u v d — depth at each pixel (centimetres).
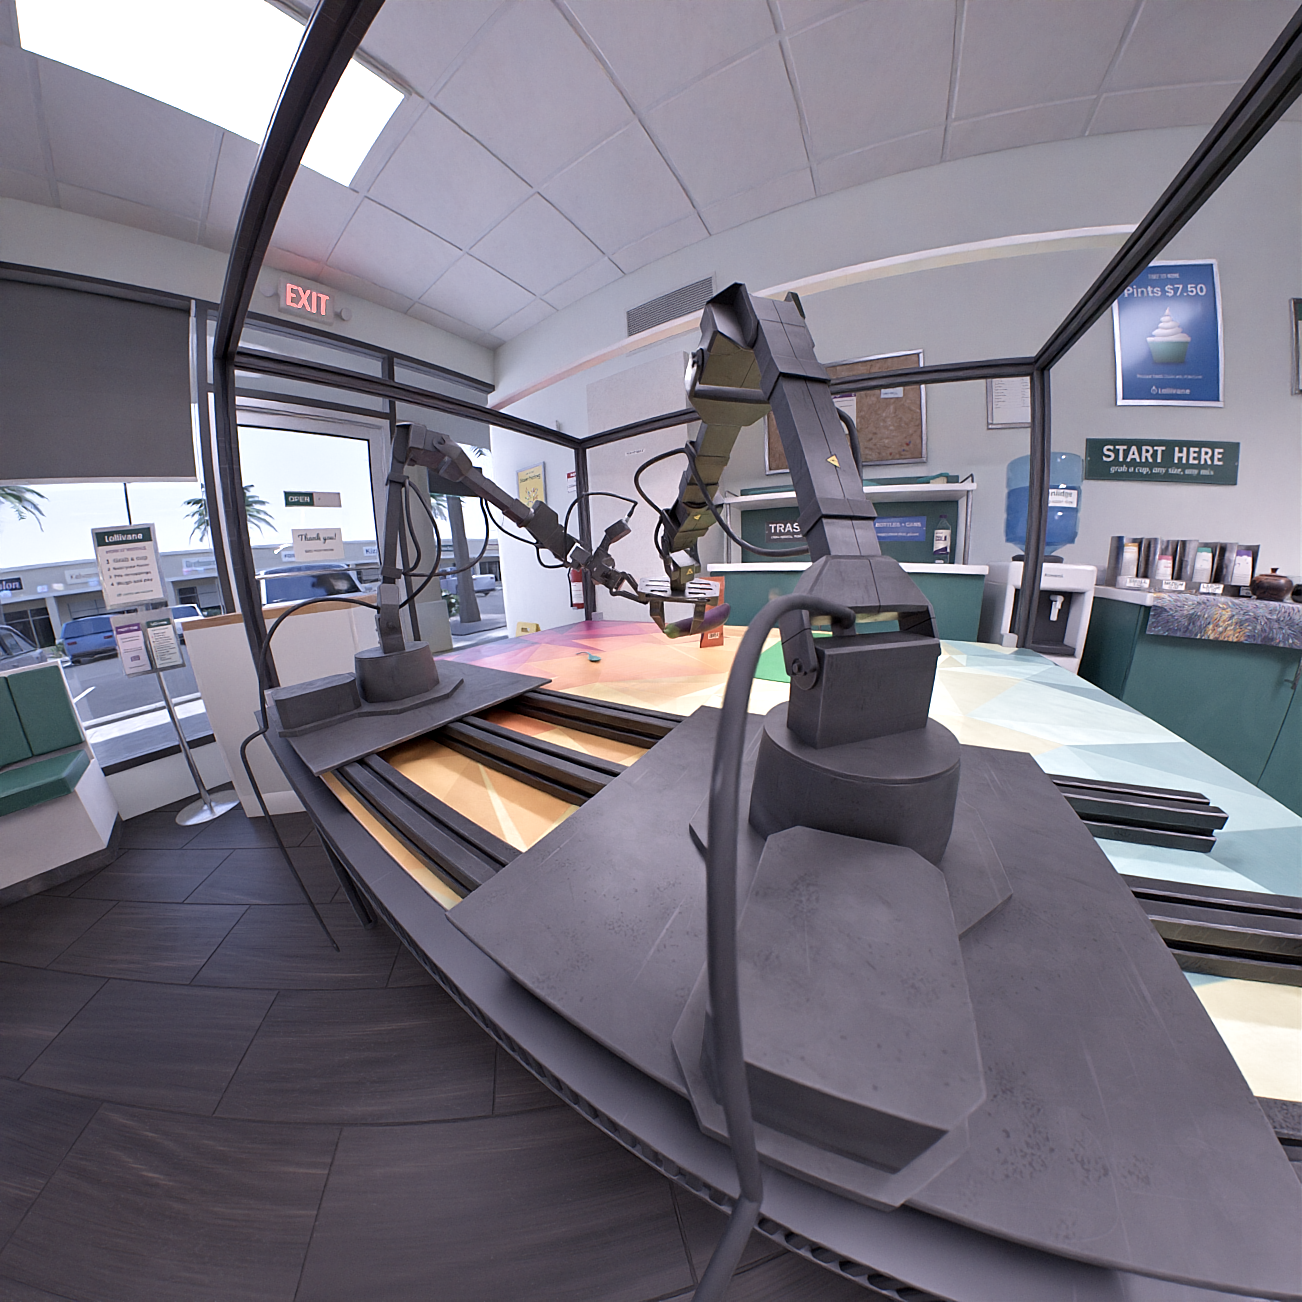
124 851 96.6
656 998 14.0
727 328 25.2
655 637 120.9
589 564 73.9
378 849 29.4
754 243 153.2
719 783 7.9
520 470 281.3
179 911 78.8
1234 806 19.3
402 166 102.4
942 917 11.1
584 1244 30.4
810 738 20.2
